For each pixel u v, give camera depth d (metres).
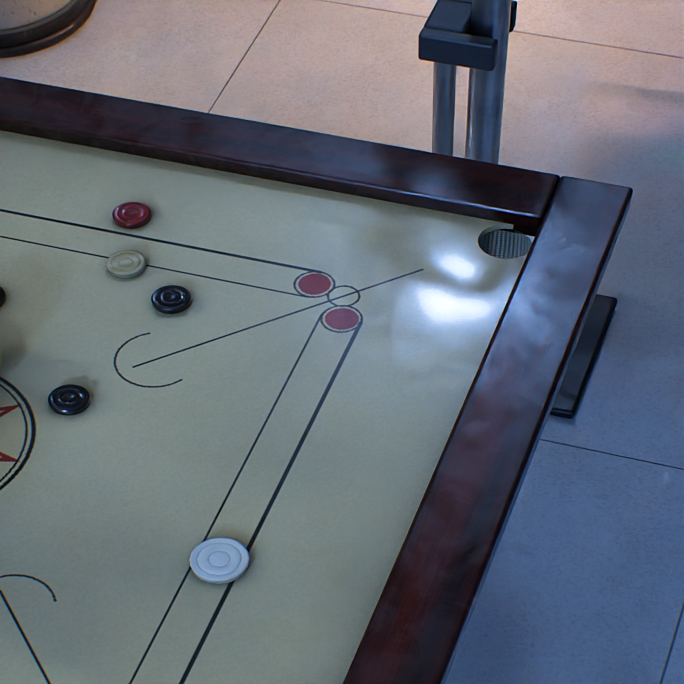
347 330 1.286
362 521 1.174
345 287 1.314
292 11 2.421
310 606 1.132
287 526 1.173
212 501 1.189
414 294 1.307
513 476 1.172
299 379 1.257
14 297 1.319
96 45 2.387
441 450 1.211
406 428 1.225
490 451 1.186
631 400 1.951
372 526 1.171
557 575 1.803
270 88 2.317
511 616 1.773
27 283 1.328
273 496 1.190
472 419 1.205
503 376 1.229
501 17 1.463
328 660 1.105
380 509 1.180
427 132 2.250
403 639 1.092
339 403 1.241
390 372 1.258
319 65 2.344
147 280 1.326
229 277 1.325
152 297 1.304
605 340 2.009
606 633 1.756
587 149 2.219
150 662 1.108
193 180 1.396
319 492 1.191
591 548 1.823
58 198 1.388
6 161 1.418
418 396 1.243
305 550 1.160
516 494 1.180
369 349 1.273
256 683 1.096
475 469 1.177
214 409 1.242
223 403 1.245
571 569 1.807
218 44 2.380
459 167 1.369
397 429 1.224
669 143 2.221
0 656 1.115
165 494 1.194
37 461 1.216
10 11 2.298
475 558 1.130
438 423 1.226
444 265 1.326
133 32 2.403
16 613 1.136
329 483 1.196
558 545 1.827
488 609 1.779
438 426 1.225
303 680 1.096
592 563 1.811
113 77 2.342
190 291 1.317
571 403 1.930
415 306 1.299
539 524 1.845
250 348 1.278
